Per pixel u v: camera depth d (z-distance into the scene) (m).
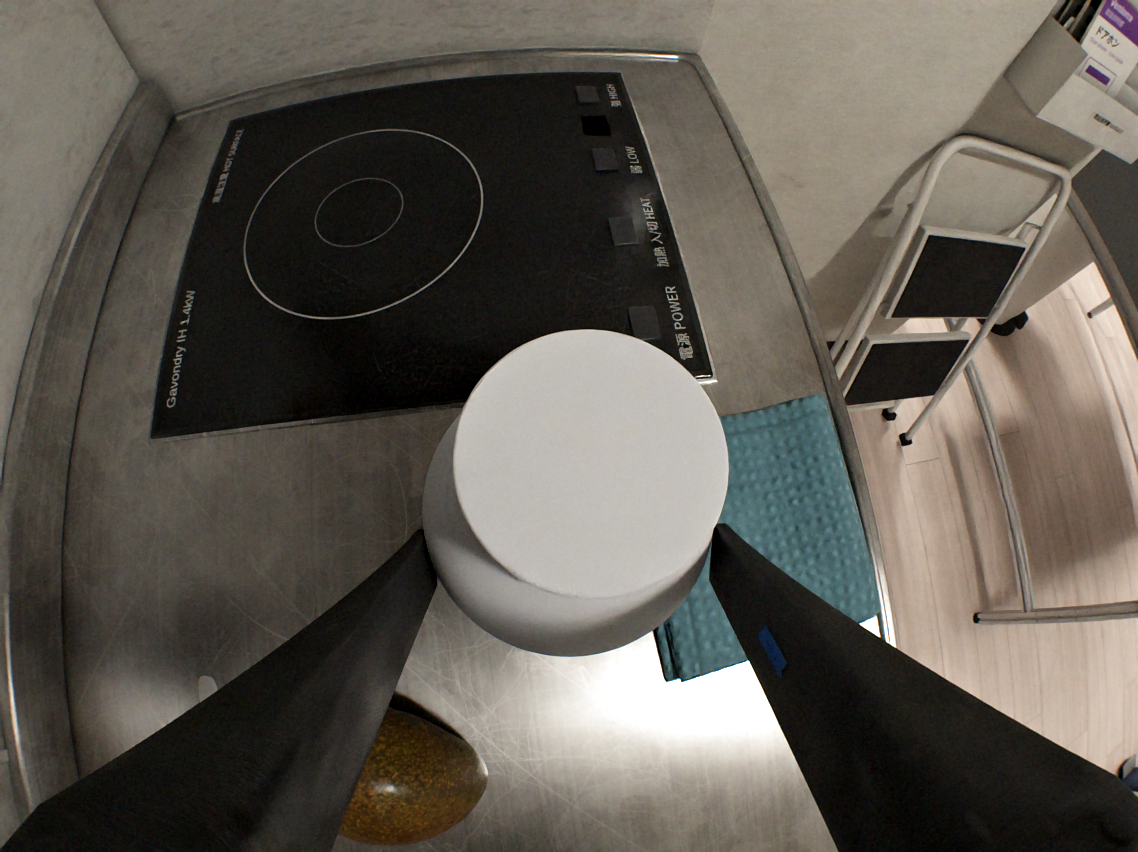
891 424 1.265
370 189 0.351
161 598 0.251
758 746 0.250
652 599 0.097
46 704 0.194
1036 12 0.322
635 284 0.336
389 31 0.382
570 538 0.068
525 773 0.240
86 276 0.289
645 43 0.435
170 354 0.298
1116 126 0.378
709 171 0.384
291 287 0.320
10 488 0.208
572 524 0.069
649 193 0.365
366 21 0.365
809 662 0.065
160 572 0.256
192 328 0.306
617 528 0.069
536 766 0.242
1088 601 1.121
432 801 0.182
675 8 0.395
